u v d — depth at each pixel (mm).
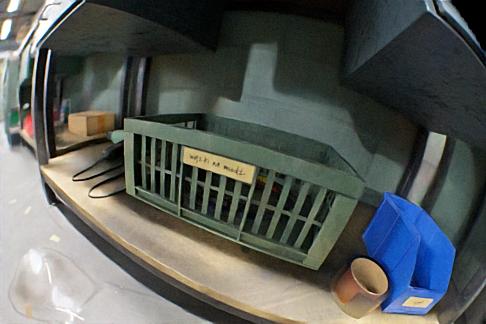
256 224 278
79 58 814
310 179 214
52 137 514
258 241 289
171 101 769
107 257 390
